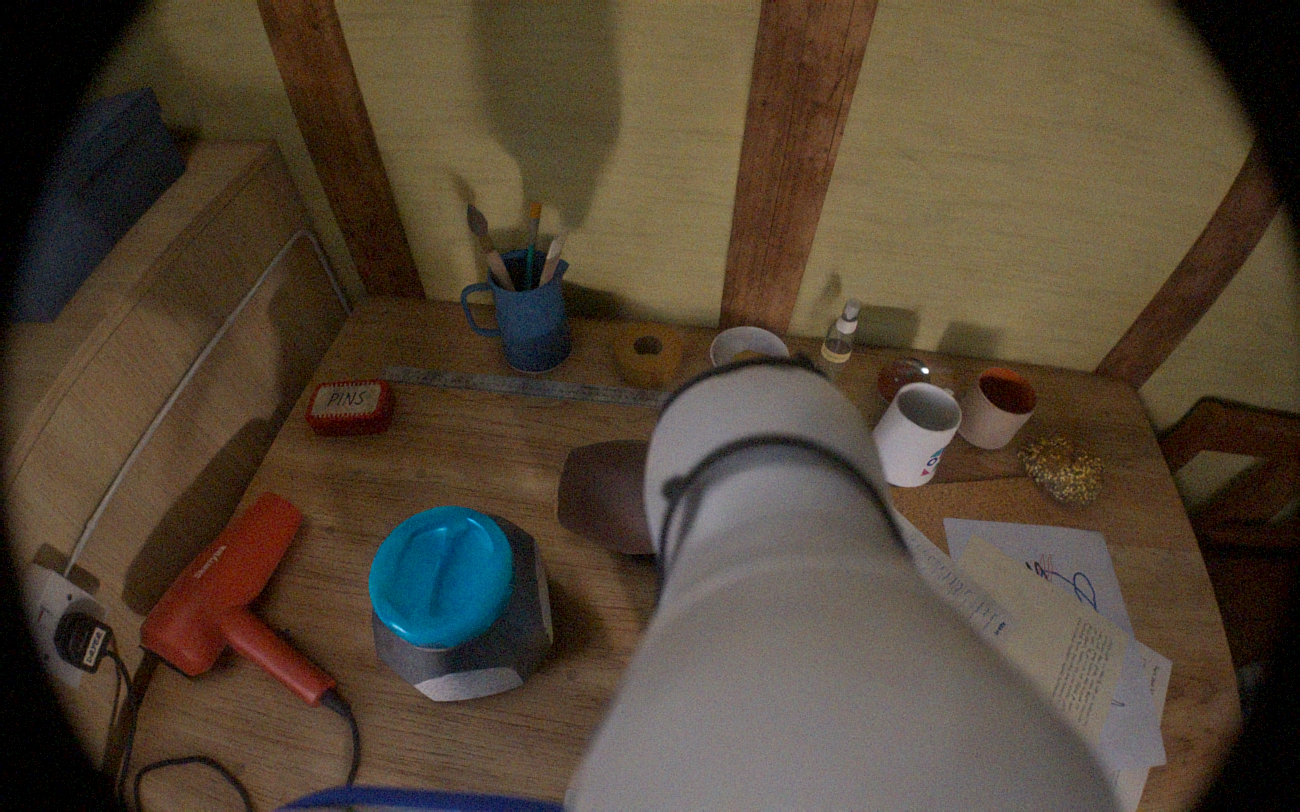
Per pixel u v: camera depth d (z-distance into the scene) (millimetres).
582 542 645
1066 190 620
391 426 733
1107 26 475
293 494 668
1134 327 748
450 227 775
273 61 602
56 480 441
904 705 56
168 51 588
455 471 695
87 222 505
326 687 518
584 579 619
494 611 440
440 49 585
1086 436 756
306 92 624
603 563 630
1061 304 748
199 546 636
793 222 700
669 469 177
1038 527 665
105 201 524
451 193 731
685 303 835
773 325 838
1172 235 636
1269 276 643
